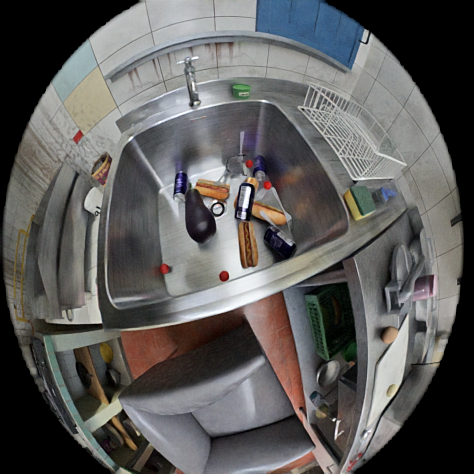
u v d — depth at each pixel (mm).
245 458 221
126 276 277
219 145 498
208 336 975
